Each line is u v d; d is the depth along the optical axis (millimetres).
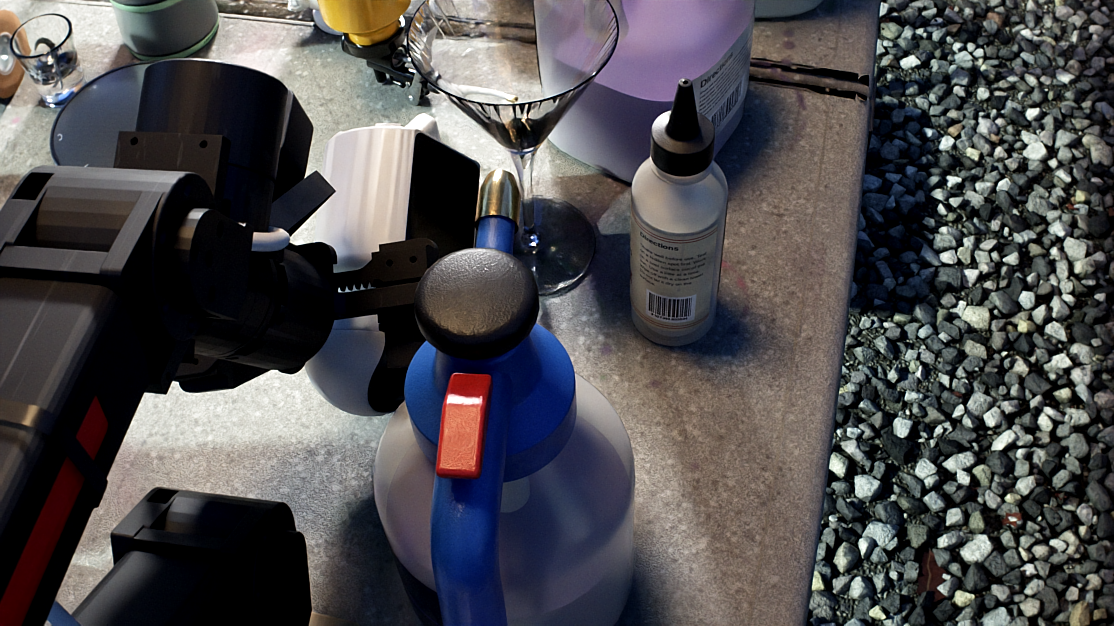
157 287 403
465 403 444
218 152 466
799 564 671
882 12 2039
